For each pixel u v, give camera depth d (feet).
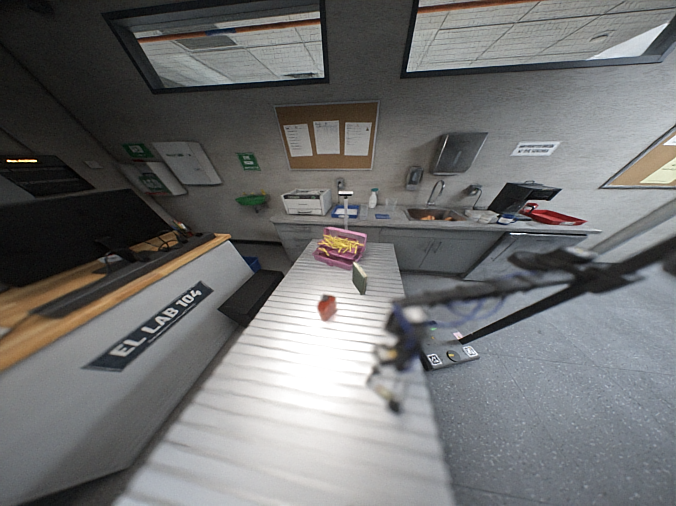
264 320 2.266
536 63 3.084
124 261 2.597
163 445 1.264
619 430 2.554
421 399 1.513
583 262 1.572
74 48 3.674
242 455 1.218
